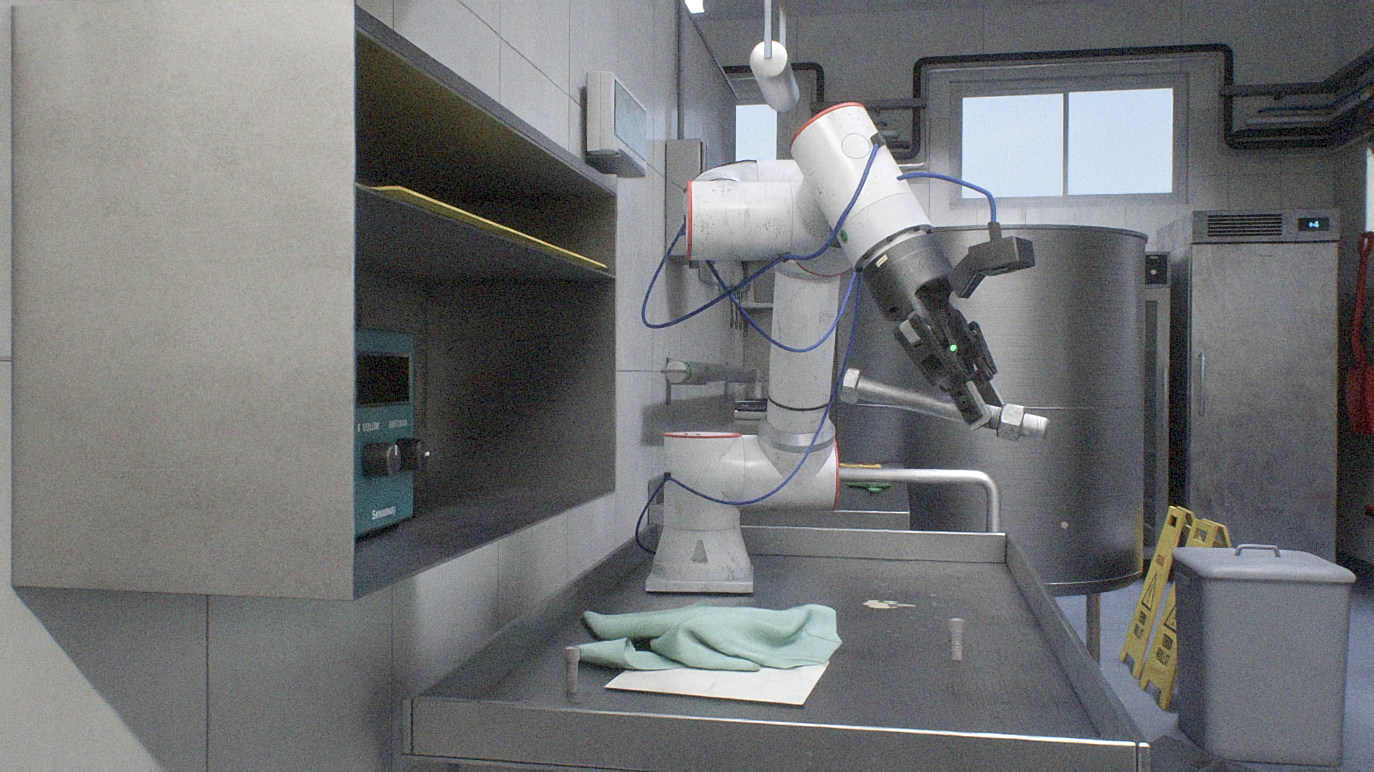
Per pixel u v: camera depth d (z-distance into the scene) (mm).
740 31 7150
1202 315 5895
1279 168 6571
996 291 3291
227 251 575
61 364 593
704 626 1252
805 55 7075
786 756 912
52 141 593
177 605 742
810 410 1605
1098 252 3329
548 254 879
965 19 6893
